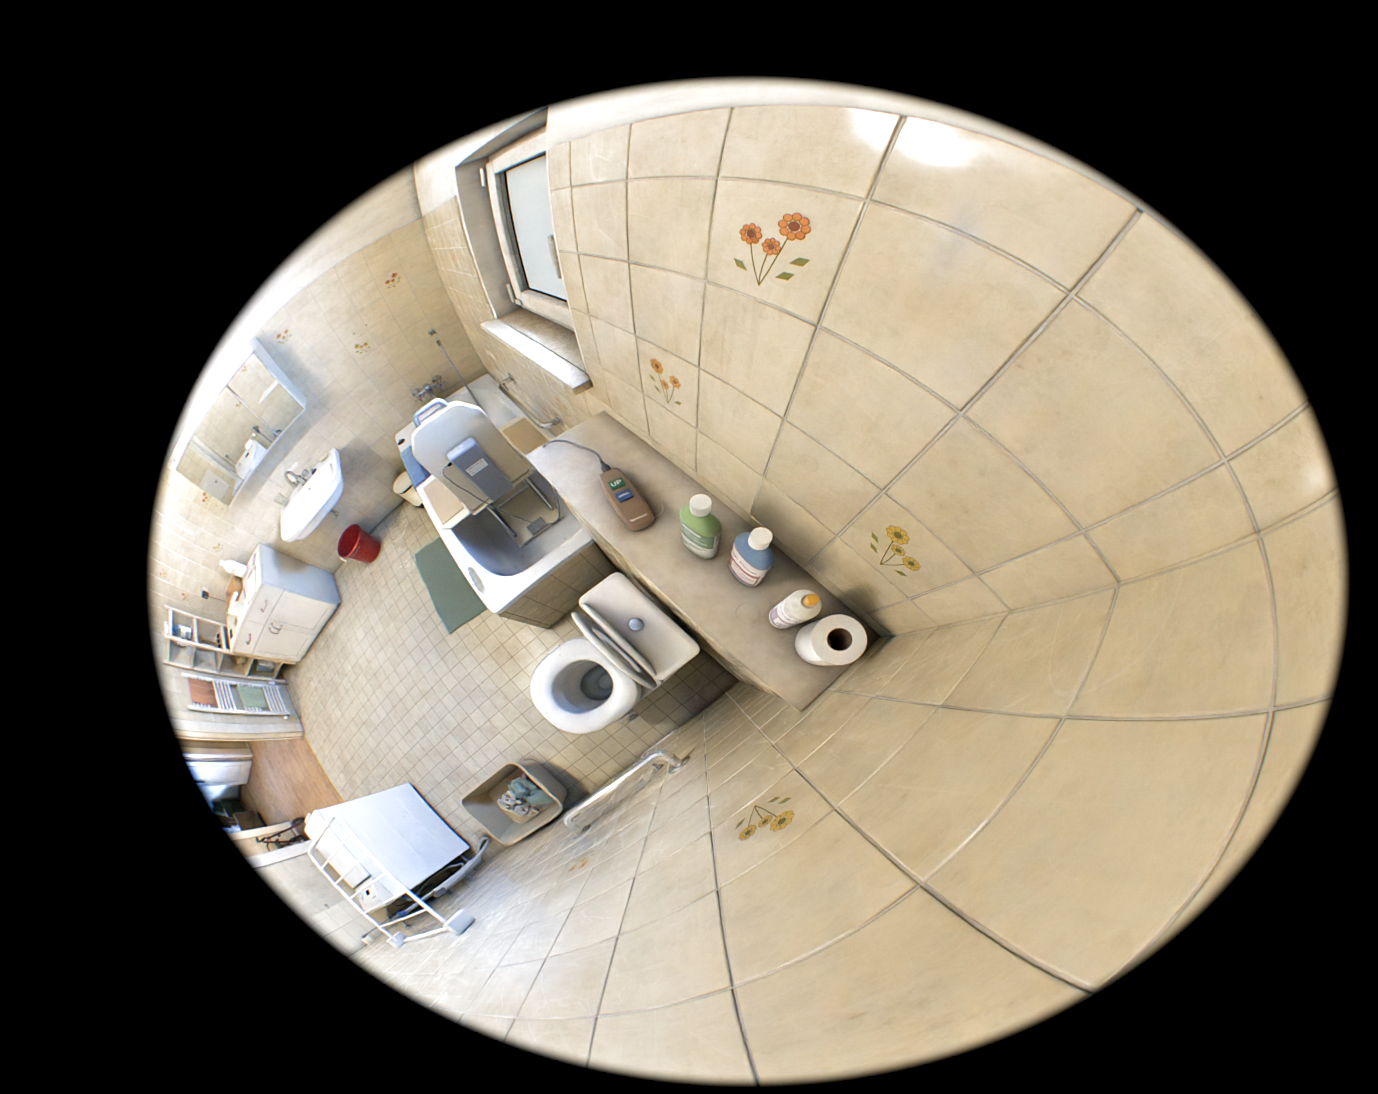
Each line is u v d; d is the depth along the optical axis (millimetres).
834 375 289
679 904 224
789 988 72
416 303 740
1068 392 147
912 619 546
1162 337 57
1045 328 122
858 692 513
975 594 387
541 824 1190
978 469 262
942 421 251
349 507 1387
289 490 848
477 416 893
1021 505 253
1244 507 68
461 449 917
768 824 312
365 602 1548
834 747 398
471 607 1674
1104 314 79
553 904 321
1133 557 184
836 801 280
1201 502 104
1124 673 143
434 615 1624
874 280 172
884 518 414
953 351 189
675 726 1652
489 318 766
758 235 177
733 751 677
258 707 675
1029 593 314
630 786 1017
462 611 1659
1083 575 241
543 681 1177
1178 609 125
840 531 510
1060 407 161
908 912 105
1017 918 58
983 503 286
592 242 261
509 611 1256
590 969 123
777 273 212
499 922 279
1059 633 242
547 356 687
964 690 300
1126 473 151
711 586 671
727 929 159
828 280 194
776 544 707
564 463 714
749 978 91
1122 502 168
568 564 1339
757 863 247
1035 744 168
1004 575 328
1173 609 130
